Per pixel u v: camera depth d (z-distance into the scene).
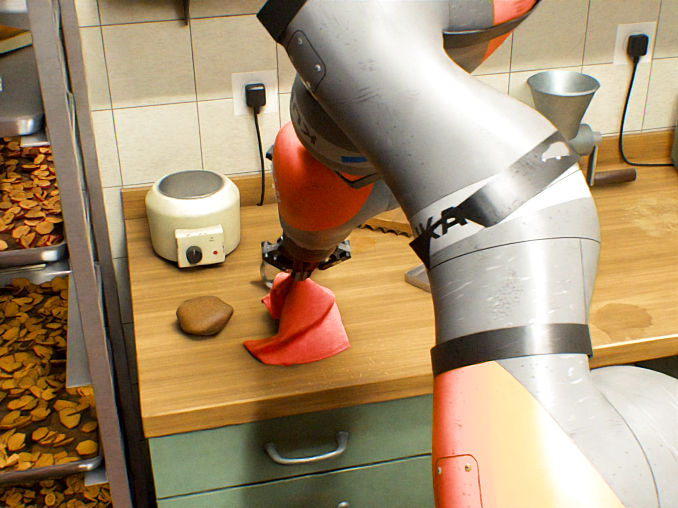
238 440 1.403
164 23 1.682
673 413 0.660
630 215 1.809
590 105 1.954
